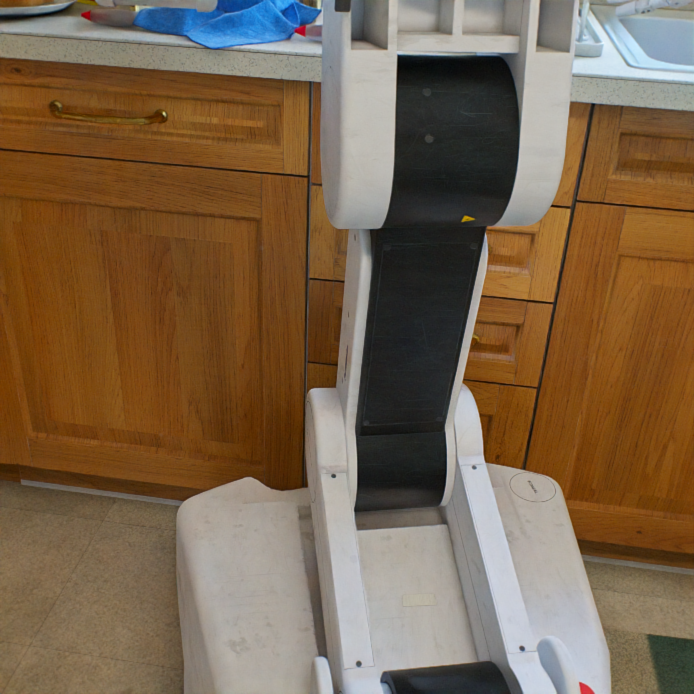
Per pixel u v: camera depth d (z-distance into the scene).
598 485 1.429
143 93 1.203
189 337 1.401
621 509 1.451
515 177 0.725
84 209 1.317
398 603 0.971
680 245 1.196
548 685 0.797
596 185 1.171
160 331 1.404
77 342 1.441
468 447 0.989
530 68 0.693
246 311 1.364
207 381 1.441
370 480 0.978
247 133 1.215
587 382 1.331
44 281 1.388
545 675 0.809
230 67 1.127
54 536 1.594
